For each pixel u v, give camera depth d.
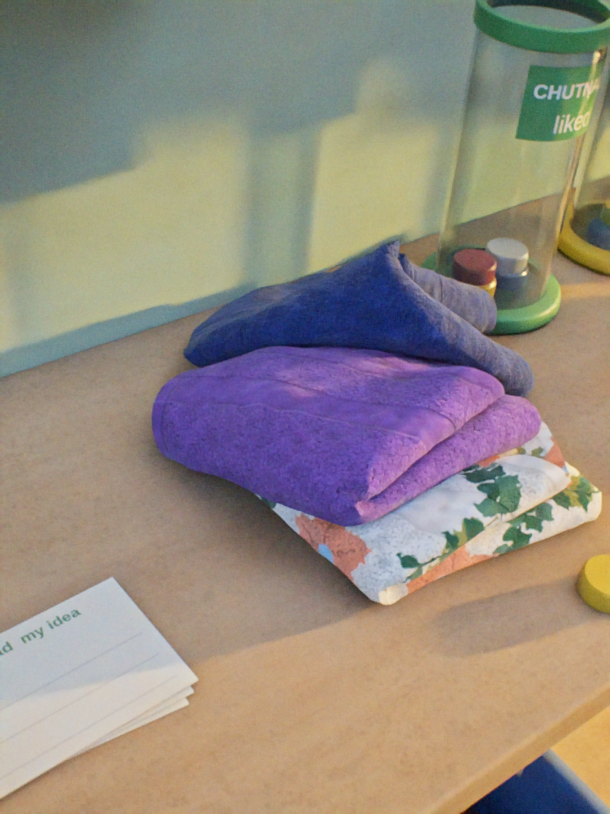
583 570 0.518
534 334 0.698
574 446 0.610
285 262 0.719
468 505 0.503
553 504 0.542
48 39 0.527
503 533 0.526
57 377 0.626
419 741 0.448
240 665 0.473
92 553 0.519
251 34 0.599
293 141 0.663
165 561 0.518
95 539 0.526
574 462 0.599
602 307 0.730
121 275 0.639
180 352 0.654
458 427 0.520
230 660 0.474
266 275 0.715
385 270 0.559
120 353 0.649
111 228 0.615
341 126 0.680
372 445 0.491
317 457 0.491
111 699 0.450
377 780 0.432
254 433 0.519
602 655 0.492
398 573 0.487
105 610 0.487
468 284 0.648
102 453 0.576
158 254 0.647
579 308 0.727
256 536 0.536
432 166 0.756
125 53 0.557
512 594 0.517
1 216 0.566
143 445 0.584
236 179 0.652
